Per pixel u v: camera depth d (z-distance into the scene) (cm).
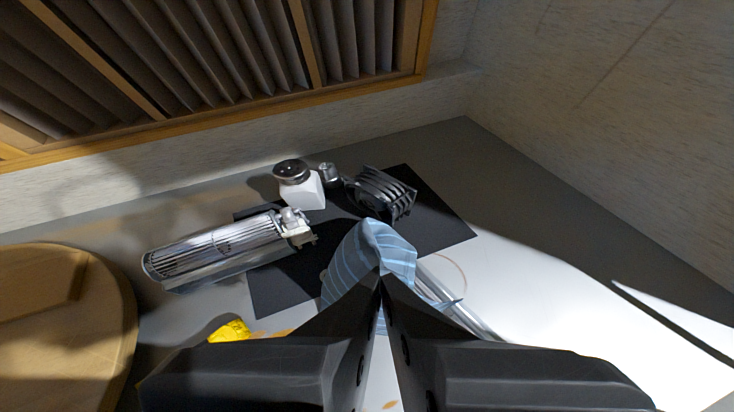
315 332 6.2
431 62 42.3
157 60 26.8
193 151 34.9
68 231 35.1
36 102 25.7
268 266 29.9
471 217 33.6
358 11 30.3
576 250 29.8
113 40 24.6
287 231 28.2
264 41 28.7
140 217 36.2
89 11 22.6
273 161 42.3
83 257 27.8
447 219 33.2
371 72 36.6
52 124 28.7
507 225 32.5
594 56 27.0
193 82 29.1
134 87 29.0
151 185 37.6
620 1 23.4
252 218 29.1
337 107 37.0
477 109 46.1
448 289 25.2
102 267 27.6
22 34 21.5
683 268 27.8
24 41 21.6
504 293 26.9
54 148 29.3
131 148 31.3
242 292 28.3
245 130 34.9
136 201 38.3
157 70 26.7
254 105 33.4
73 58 25.2
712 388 21.1
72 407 19.7
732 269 25.1
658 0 21.3
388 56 35.1
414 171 39.8
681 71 22.0
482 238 31.4
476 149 42.6
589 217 32.7
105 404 20.1
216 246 27.5
